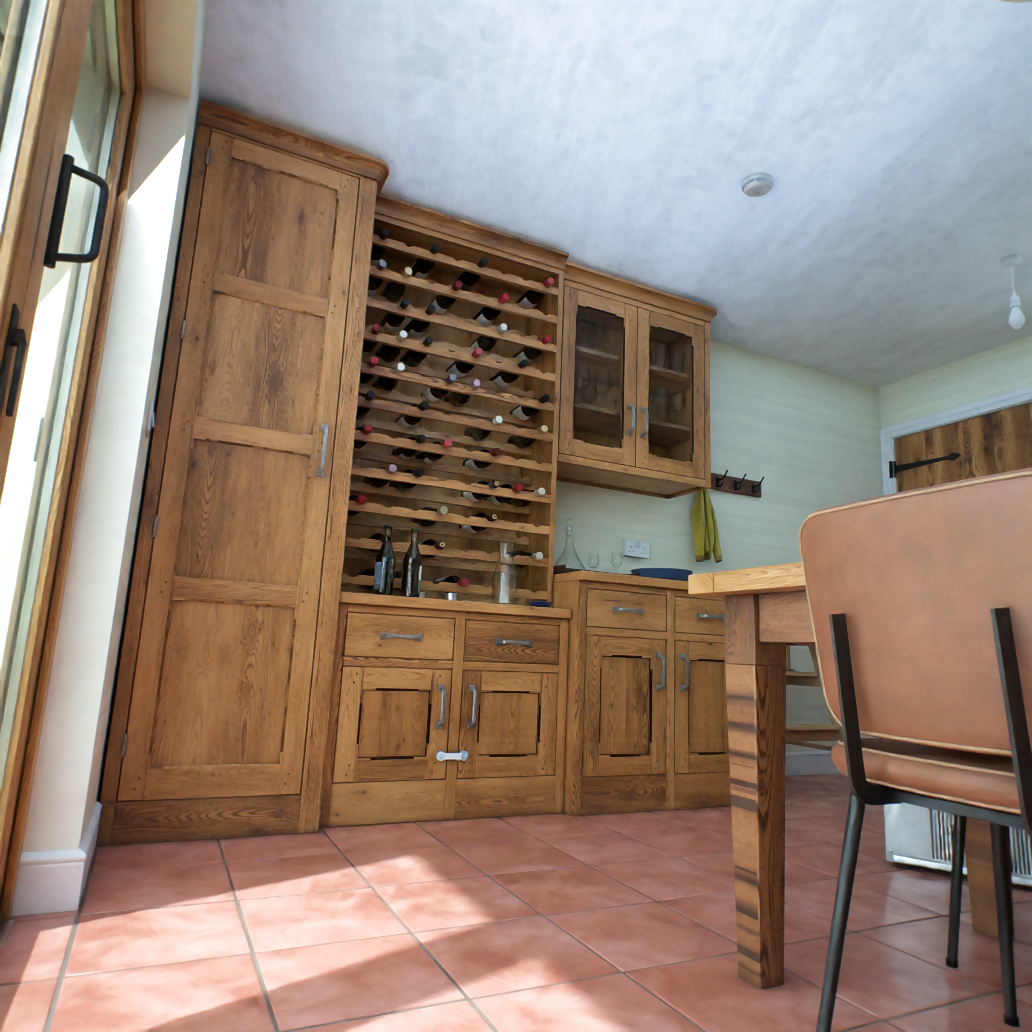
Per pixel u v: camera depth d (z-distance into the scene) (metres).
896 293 3.575
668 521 3.841
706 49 2.202
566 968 1.376
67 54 1.036
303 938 1.460
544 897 1.772
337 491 2.479
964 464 4.189
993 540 0.901
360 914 1.605
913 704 0.994
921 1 2.012
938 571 0.959
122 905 1.593
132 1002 1.174
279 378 2.459
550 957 1.423
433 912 1.637
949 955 1.470
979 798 0.930
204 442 2.322
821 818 2.850
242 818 2.200
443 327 3.317
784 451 4.300
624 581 2.915
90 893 1.658
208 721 2.207
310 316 2.539
